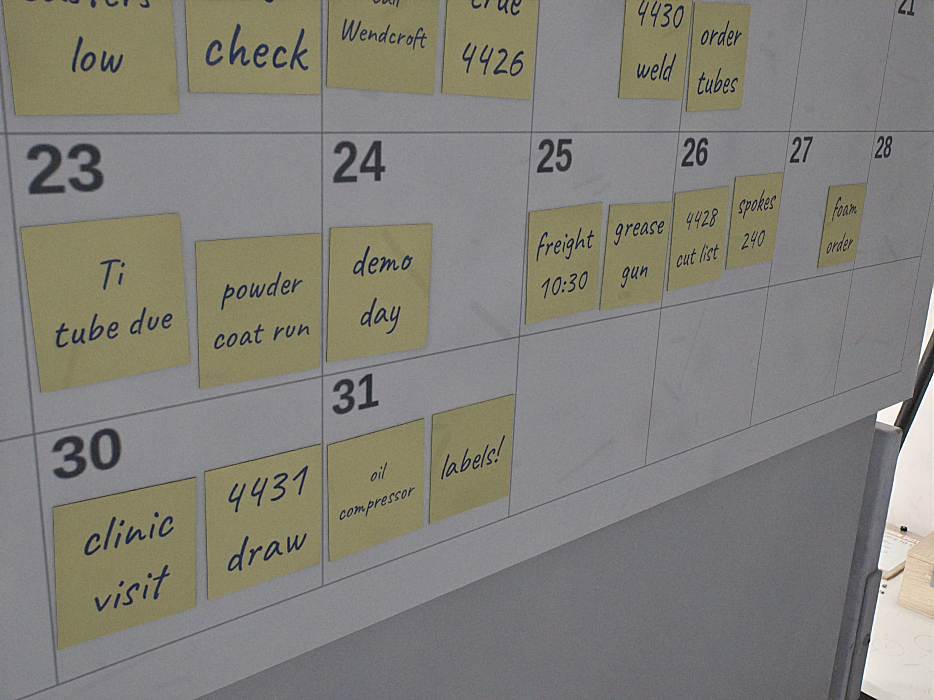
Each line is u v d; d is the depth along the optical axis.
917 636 1.875
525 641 0.344
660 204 0.328
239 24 0.210
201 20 0.204
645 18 0.299
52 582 0.212
